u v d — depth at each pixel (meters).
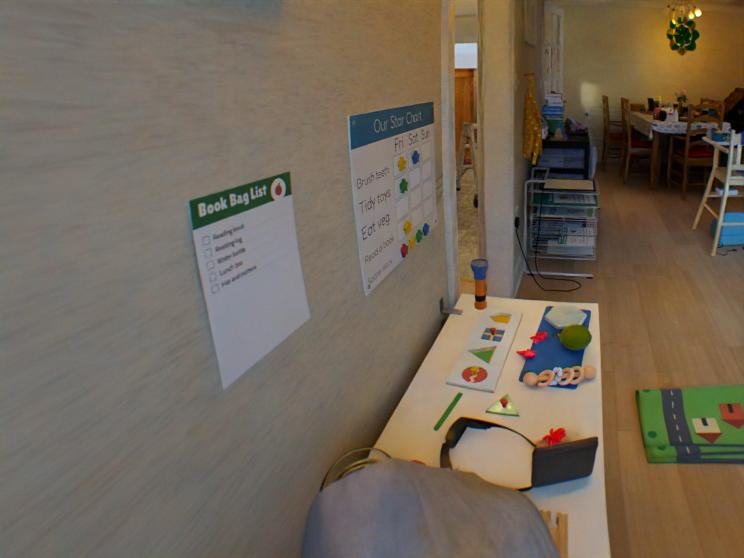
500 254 2.053
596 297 2.134
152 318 0.246
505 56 1.915
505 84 1.933
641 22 5.527
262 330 0.357
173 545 0.274
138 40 0.236
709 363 1.465
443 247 1.009
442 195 1.000
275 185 0.401
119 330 0.228
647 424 1.141
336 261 0.526
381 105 0.669
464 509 0.391
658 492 0.910
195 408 0.277
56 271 0.201
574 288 2.246
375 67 0.641
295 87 0.439
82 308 0.211
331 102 0.518
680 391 1.251
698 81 5.508
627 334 1.760
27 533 0.209
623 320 1.886
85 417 0.219
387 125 0.684
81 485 0.223
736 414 1.130
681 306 1.970
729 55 5.383
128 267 0.232
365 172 0.609
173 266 0.264
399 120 0.733
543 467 0.457
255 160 0.372
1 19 0.183
